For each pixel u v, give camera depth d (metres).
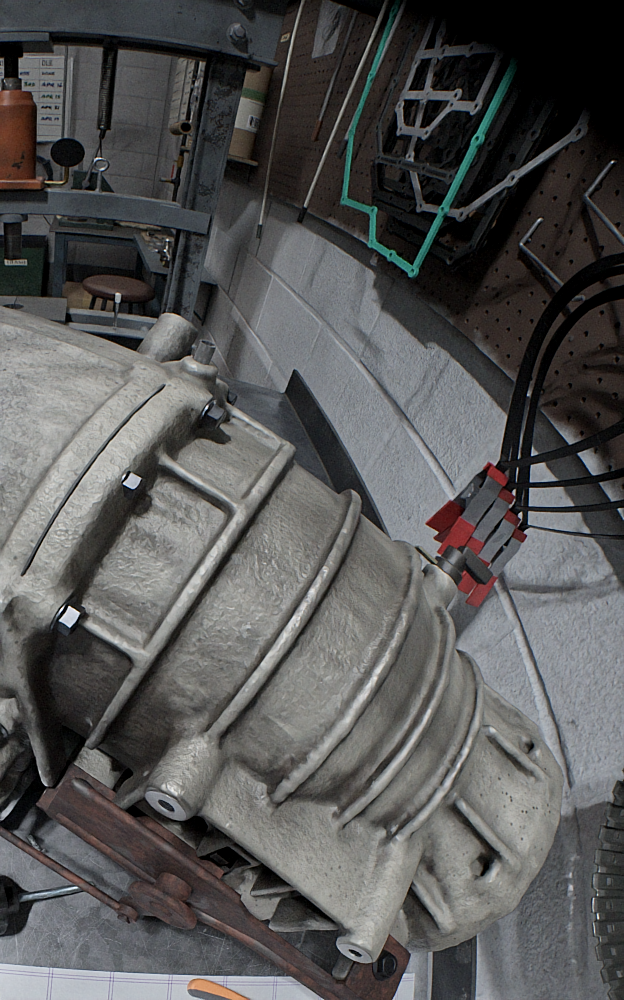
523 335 0.170
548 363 0.145
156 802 0.277
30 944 0.487
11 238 0.558
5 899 0.444
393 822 0.269
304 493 0.215
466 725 0.235
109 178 1.434
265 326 0.763
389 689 0.222
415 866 0.267
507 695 0.370
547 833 0.222
